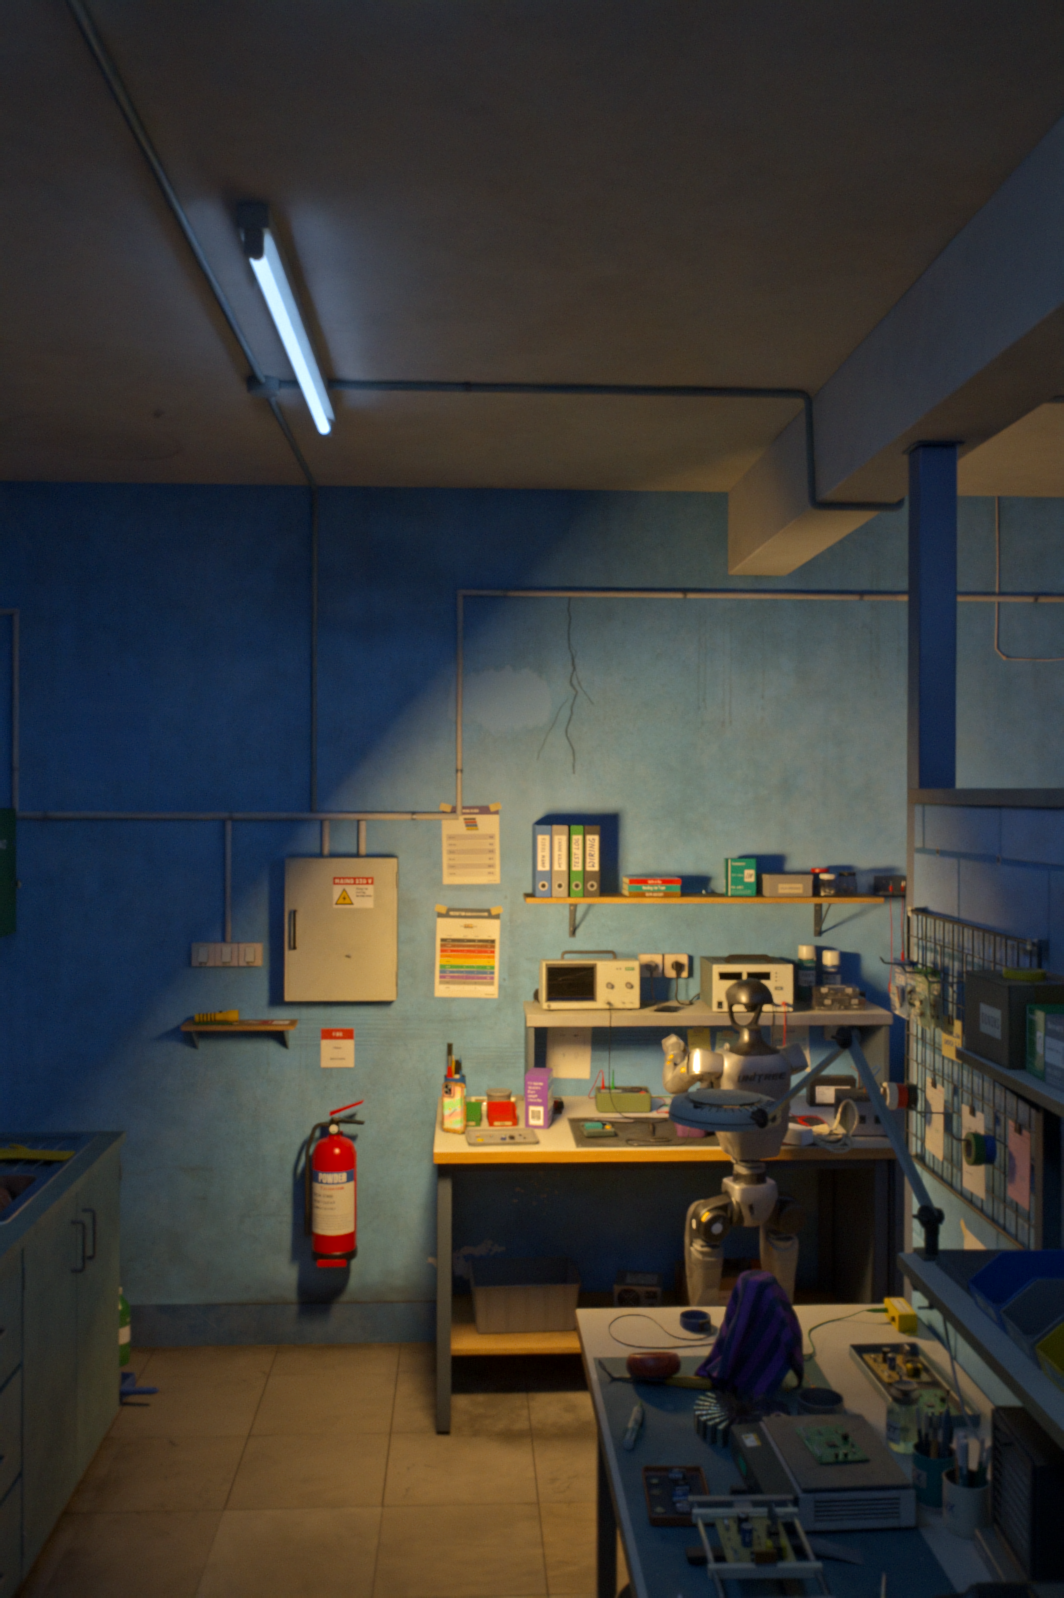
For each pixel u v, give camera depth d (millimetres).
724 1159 3904
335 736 4538
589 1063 4584
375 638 4543
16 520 4482
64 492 4489
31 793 4488
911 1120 2878
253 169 2221
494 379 3352
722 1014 4303
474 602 4560
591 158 2178
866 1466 2012
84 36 1794
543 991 4324
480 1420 3996
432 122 2062
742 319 2918
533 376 3327
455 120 2056
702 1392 2411
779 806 4615
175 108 2023
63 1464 3307
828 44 1842
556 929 4578
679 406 3581
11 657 4483
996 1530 1880
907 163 2190
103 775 4499
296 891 4412
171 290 2762
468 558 4558
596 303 2826
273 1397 4141
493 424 3765
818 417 3427
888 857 4635
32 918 4489
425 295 2784
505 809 4568
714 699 4602
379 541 4543
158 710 4508
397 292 2768
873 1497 1954
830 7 1755
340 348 3121
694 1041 4602
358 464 4235
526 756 4571
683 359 3191
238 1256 4528
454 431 3840
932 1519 1997
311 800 4514
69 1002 4496
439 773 4556
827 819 4624
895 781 4635
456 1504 3528
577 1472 3694
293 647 4530
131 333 3024
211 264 2624
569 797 4578
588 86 1955
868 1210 4175
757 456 4113
